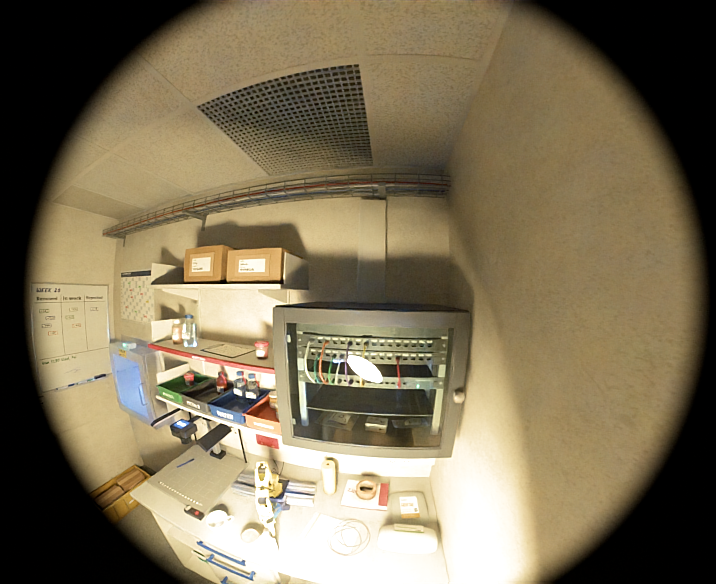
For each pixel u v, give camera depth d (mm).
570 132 199
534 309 345
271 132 686
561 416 235
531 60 217
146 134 504
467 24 261
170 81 339
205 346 938
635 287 141
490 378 506
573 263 242
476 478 463
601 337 187
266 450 1072
